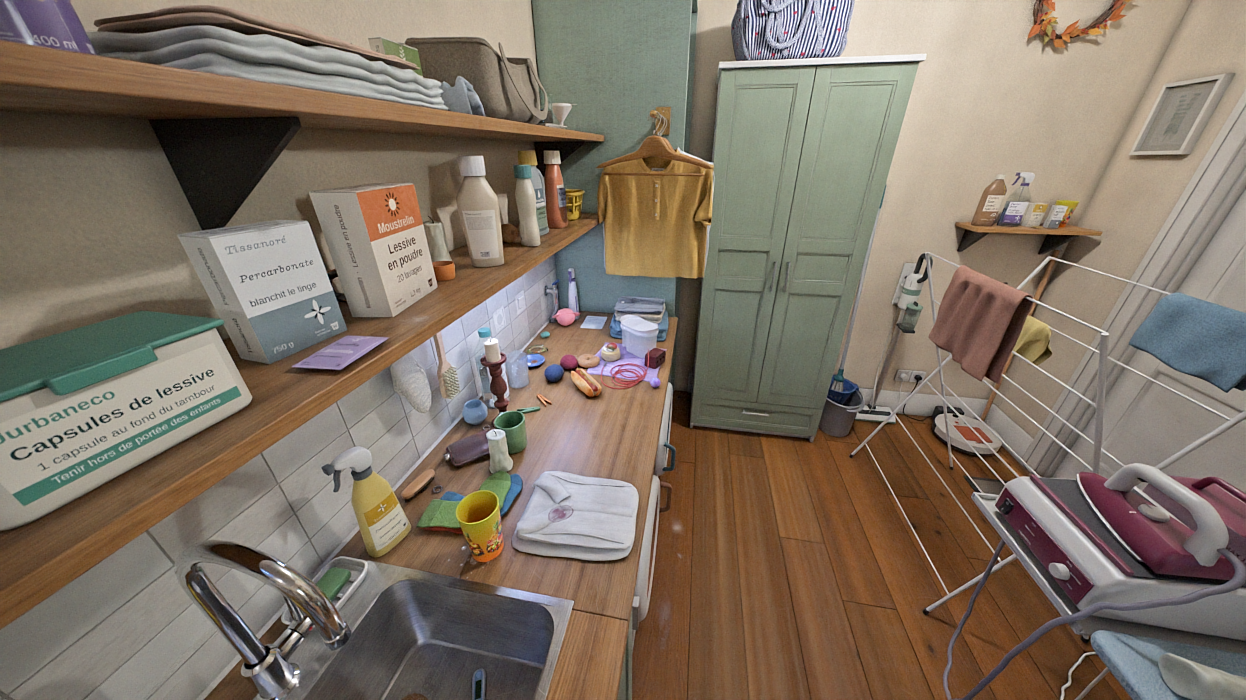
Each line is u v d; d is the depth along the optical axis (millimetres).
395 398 936
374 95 512
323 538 774
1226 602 647
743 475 2169
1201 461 1537
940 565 1696
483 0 1176
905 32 1825
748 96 1675
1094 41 1725
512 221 1468
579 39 1500
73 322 444
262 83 371
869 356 2552
